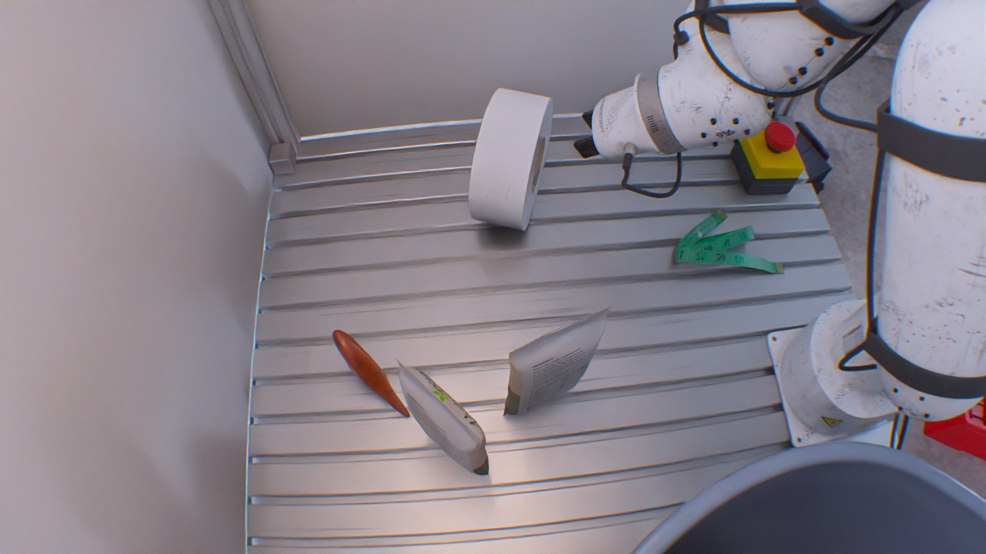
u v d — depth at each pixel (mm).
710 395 534
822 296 594
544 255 626
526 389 417
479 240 623
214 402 459
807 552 356
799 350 497
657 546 226
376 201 651
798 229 624
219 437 459
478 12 558
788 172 609
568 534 477
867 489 260
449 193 654
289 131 653
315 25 549
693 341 566
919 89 181
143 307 358
